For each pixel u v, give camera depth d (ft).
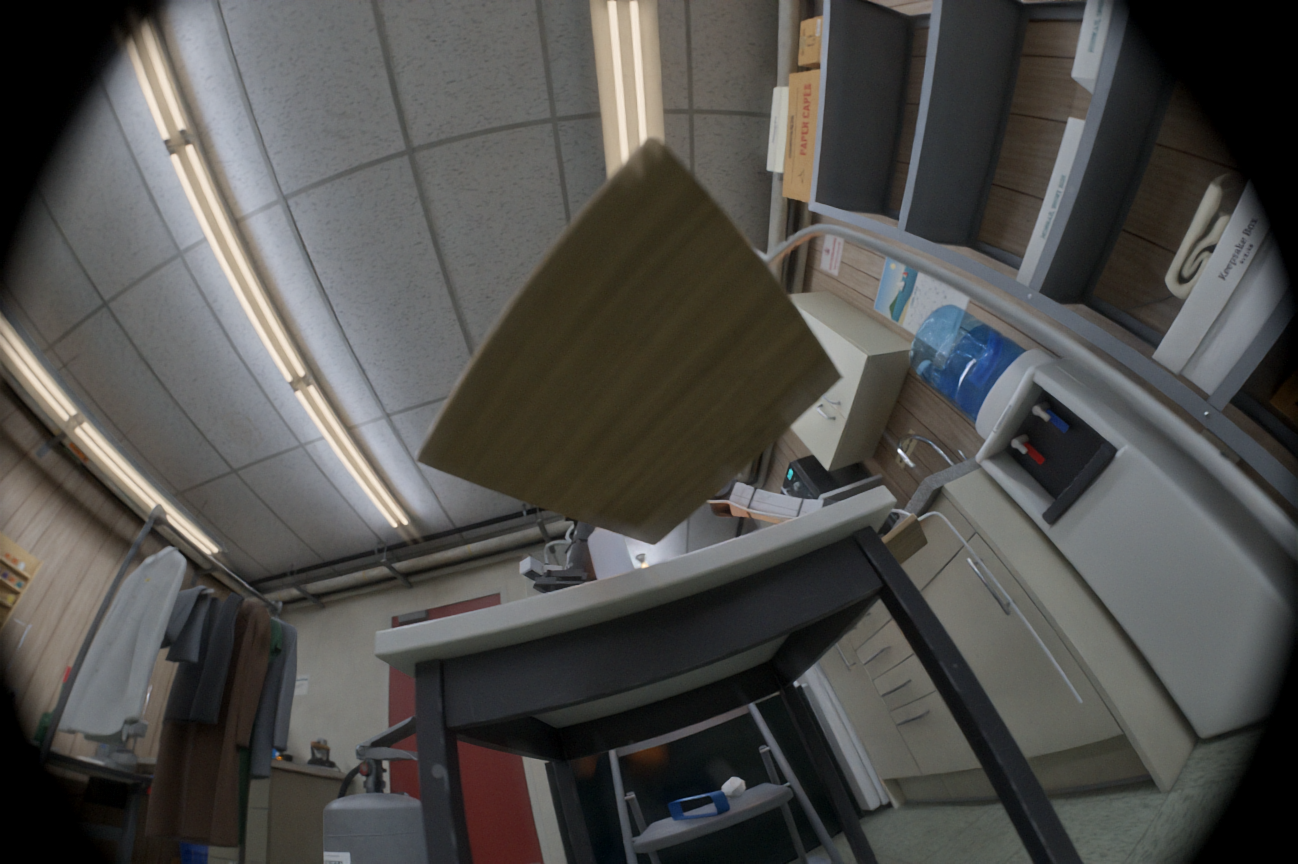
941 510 2.788
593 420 0.751
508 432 0.709
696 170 4.951
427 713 0.950
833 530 1.241
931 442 4.300
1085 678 1.519
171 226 2.741
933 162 2.368
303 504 6.786
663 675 1.049
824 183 3.622
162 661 4.610
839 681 4.976
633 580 1.148
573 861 3.268
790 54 3.398
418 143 3.626
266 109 2.504
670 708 2.319
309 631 7.750
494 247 4.981
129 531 4.614
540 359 0.628
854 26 2.307
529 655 1.106
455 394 0.621
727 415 0.848
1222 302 0.745
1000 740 0.732
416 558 8.362
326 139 3.109
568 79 3.616
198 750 2.427
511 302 0.561
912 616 1.060
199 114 2.094
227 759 2.425
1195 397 0.977
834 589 1.186
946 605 2.854
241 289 3.726
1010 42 1.523
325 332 4.841
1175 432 0.182
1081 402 1.724
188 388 4.251
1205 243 0.751
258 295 3.801
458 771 0.893
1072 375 1.954
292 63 2.283
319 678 6.904
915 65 2.551
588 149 4.376
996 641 2.308
